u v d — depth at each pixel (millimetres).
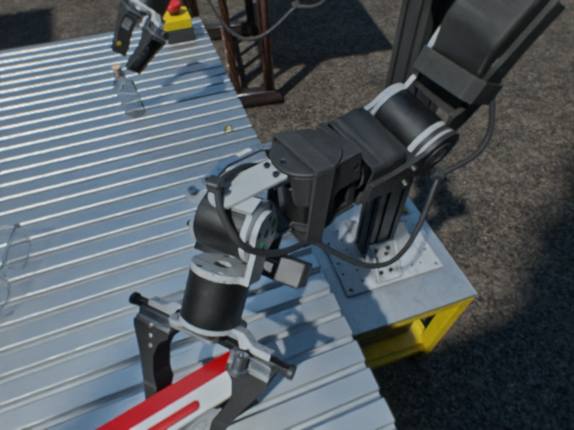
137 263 537
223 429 330
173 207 596
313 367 437
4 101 796
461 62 329
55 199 614
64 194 620
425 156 359
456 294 823
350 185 351
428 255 875
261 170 312
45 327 477
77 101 785
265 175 307
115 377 436
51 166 663
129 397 423
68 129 727
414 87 395
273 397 419
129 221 581
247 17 2472
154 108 764
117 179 639
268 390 423
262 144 352
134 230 582
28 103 783
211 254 348
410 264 861
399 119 373
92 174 648
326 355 445
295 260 358
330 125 359
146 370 356
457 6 311
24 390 431
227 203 289
